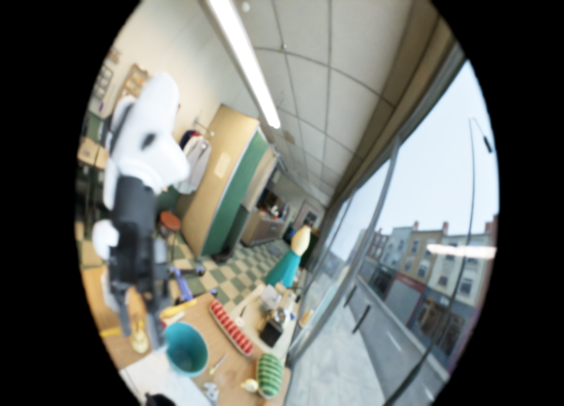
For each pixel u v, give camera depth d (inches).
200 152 71.44
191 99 66.48
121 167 3.30
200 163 73.67
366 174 68.93
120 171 3.23
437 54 8.90
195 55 52.48
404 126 29.64
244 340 22.12
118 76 17.07
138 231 3.75
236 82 91.11
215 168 82.23
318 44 39.79
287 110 99.08
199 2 31.82
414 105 23.18
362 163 88.01
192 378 10.54
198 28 43.06
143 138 3.81
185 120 69.72
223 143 83.27
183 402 6.34
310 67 52.73
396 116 36.30
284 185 363.70
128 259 3.04
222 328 22.80
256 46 56.35
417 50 16.29
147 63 29.61
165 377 7.28
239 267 117.59
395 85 31.68
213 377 13.15
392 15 14.51
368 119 55.21
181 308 19.41
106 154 23.36
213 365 15.06
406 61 21.94
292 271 83.95
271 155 120.30
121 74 18.29
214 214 78.43
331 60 43.13
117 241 3.26
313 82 59.91
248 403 12.35
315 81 58.54
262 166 120.88
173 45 37.22
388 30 19.09
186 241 88.25
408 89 27.52
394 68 27.35
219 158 82.45
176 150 5.05
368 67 34.73
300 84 66.75
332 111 69.31
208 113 83.83
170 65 42.57
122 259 3.14
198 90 67.69
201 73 62.98
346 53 36.16
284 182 364.64
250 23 42.94
